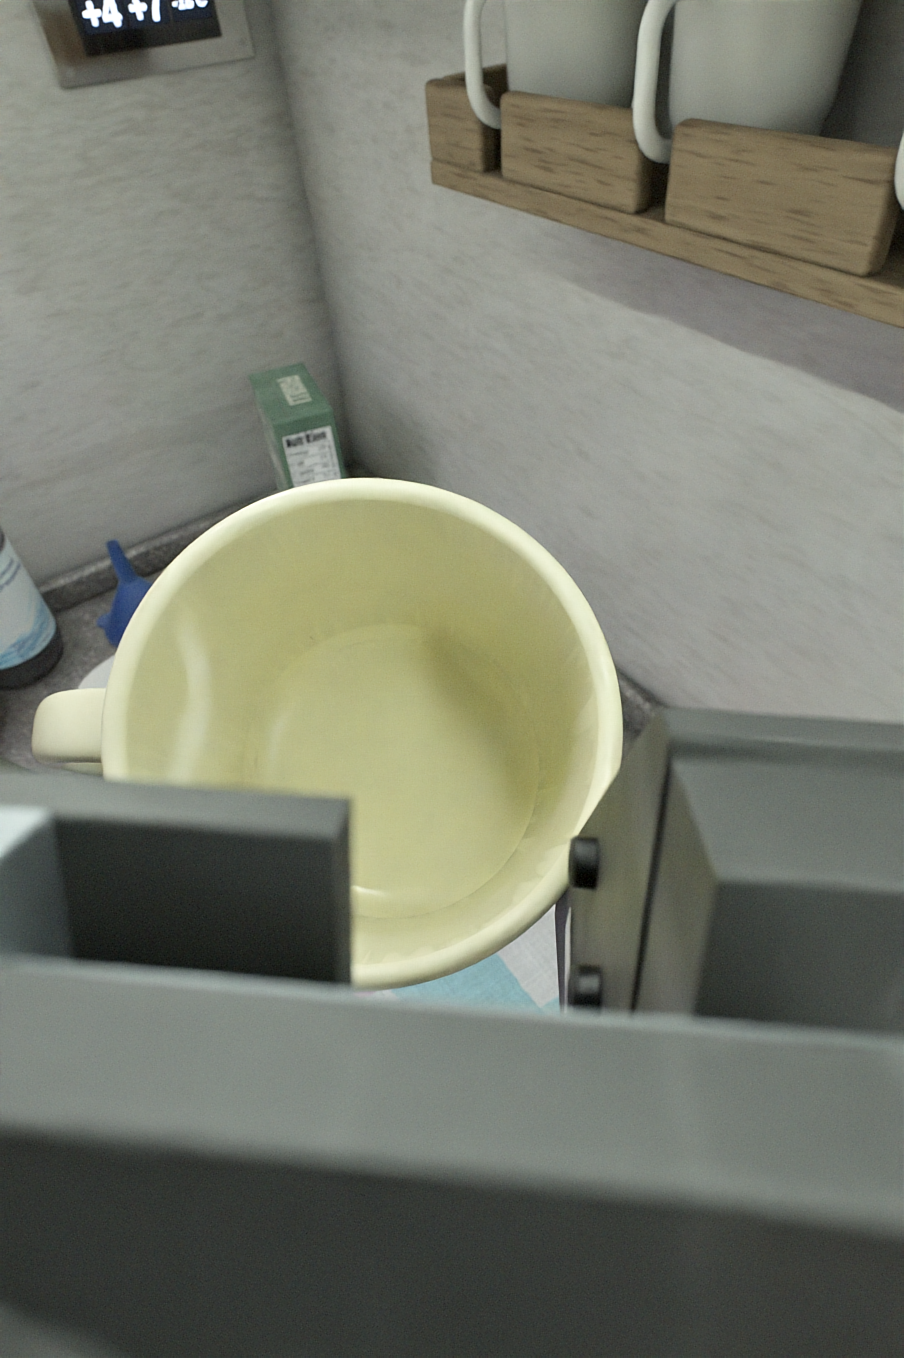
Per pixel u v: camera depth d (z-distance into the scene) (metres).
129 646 0.124
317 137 0.689
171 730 0.145
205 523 0.878
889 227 0.253
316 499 0.130
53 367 0.718
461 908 0.170
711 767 0.052
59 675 0.767
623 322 0.486
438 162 0.421
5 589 0.691
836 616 0.451
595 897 0.087
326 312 0.832
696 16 0.288
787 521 0.450
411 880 0.201
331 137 0.670
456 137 0.398
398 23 0.535
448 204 0.578
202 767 0.163
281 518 0.132
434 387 0.716
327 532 0.143
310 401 0.715
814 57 0.285
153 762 0.134
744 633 0.522
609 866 0.077
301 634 0.190
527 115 0.352
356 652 0.210
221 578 0.138
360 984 0.116
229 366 0.808
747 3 0.276
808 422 0.409
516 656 0.180
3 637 0.708
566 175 0.349
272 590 0.157
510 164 0.375
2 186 0.628
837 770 0.053
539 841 0.157
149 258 0.712
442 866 0.201
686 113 0.309
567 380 0.556
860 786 0.051
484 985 0.518
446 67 0.515
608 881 0.077
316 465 0.728
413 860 0.202
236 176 0.714
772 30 0.278
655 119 0.308
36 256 0.665
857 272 0.263
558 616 0.134
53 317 0.696
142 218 0.692
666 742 0.054
